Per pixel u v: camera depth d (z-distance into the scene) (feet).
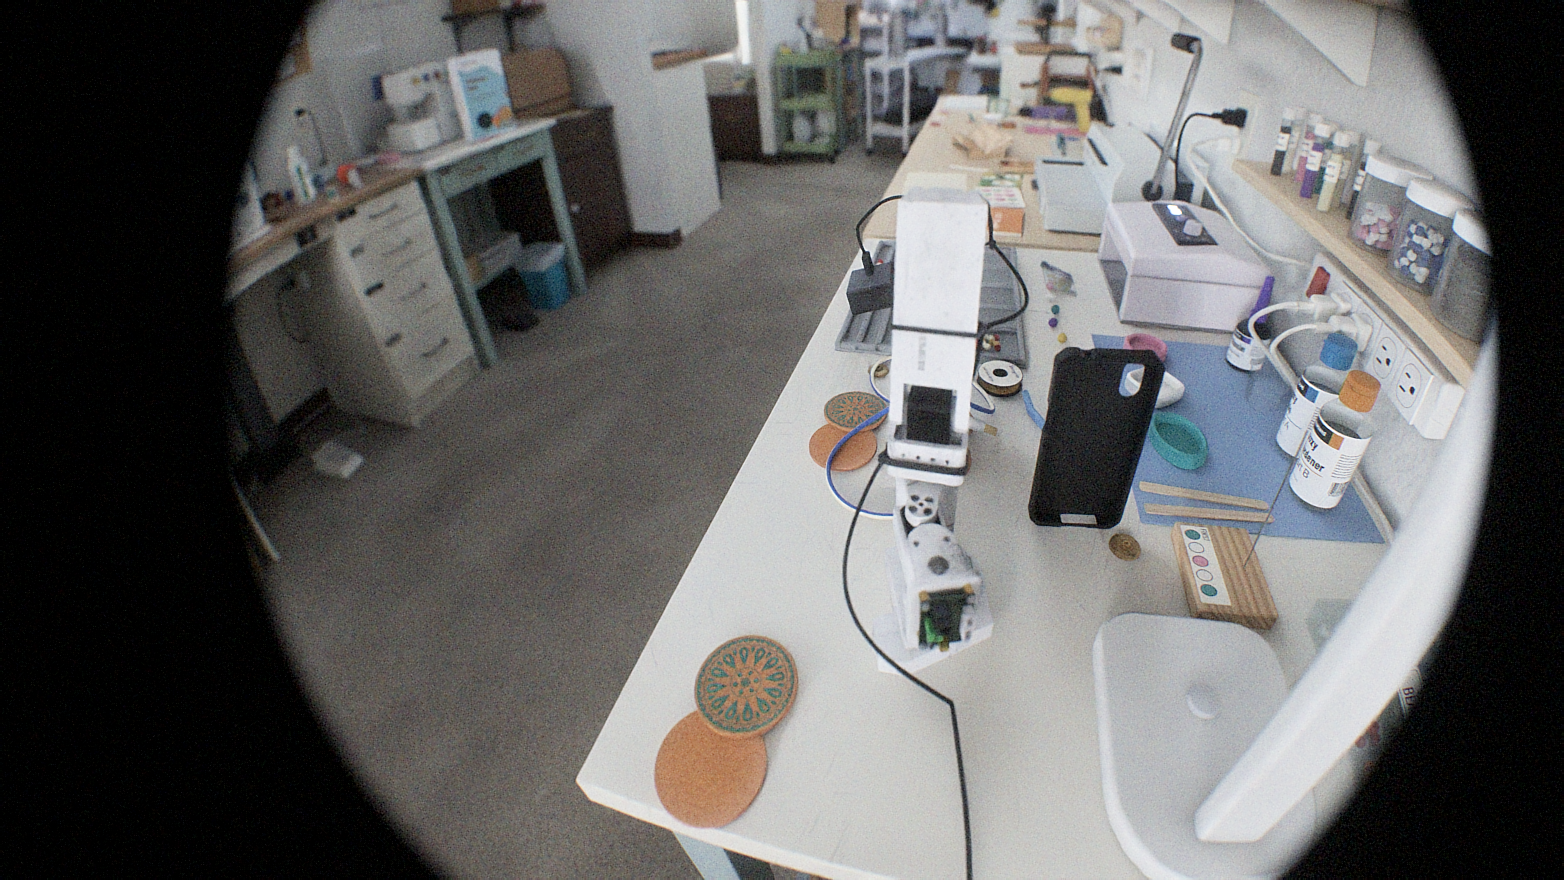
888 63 14.012
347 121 5.867
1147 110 4.533
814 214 11.508
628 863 2.765
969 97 7.340
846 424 1.822
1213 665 1.071
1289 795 0.693
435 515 4.894
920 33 22.674
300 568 4.268
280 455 5.285
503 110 6.883
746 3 16.707
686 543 4.663
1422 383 1.259
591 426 5.973
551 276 8.042
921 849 0.899
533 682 3.632
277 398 5.438
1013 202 3.726
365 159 5.982
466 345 6.540
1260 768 0.677
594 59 8.754
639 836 2.887
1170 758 0.932
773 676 1.155
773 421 1.888
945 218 1.055
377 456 5.566
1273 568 1.330
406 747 3.158
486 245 8.645
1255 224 2.538
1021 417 1.873
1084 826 0.910
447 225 6.124
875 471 1.232
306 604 3.966
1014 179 4.181
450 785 3.005
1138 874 0.834
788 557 1.431
